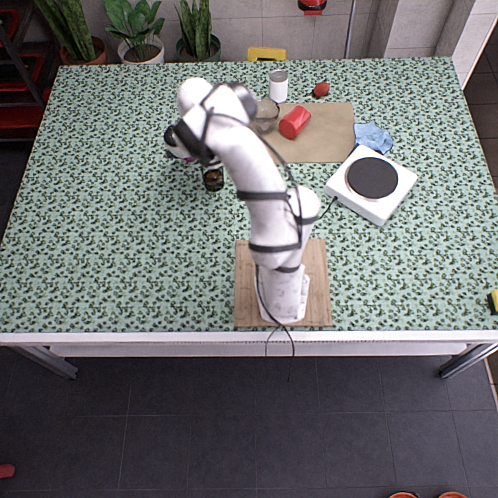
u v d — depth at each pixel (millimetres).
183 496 1794
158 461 1861
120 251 1526
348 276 1453
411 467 1822
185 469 1843
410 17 2073
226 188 1647
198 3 2305
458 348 1825
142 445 1894
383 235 1527
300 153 1716
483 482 1787
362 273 1457
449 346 1830
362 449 1861
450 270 1453
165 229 1565
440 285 1428
